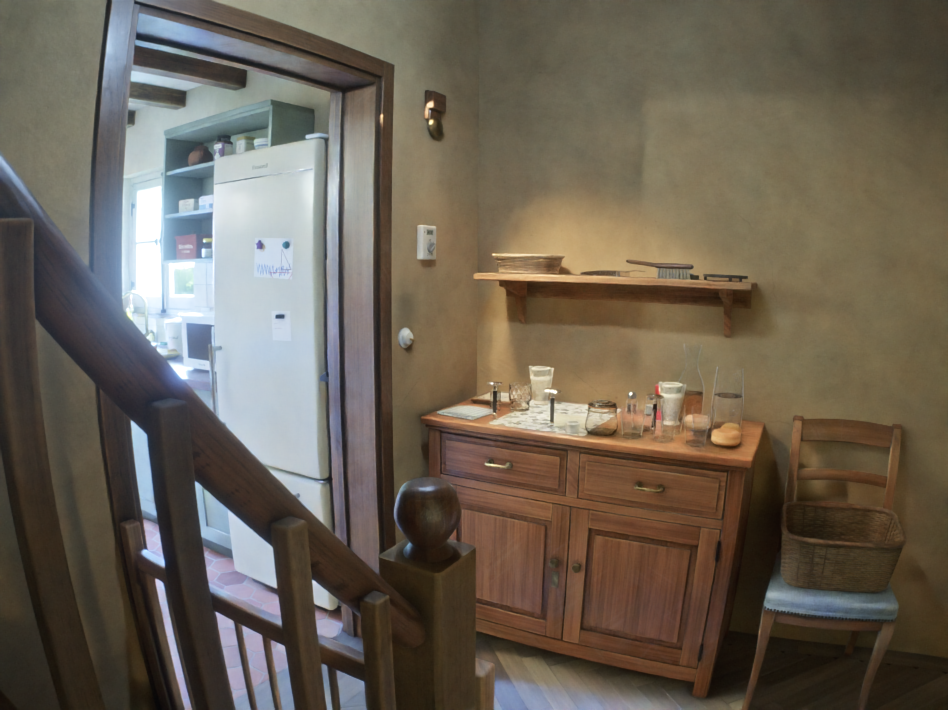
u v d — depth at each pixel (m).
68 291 0.324
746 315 2.145
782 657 2.036
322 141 2.169
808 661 1.980
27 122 1.003
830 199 1.941
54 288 0.316
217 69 3.004
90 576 1.204
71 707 0.303
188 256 3.219
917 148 1.750
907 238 1.818
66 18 1.029
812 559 1.649
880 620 1.530
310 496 2.357
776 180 2.028
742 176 2.086
